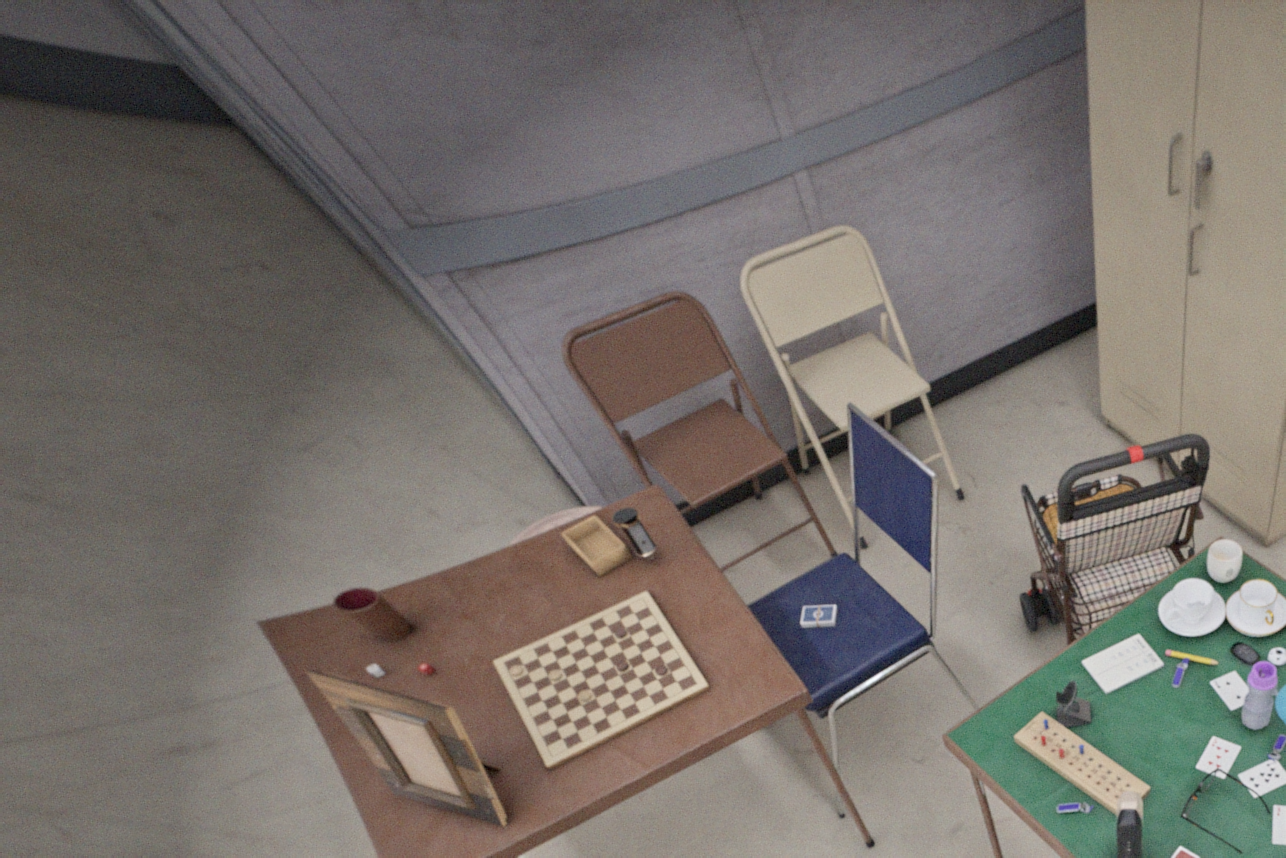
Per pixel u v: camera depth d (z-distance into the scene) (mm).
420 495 3428
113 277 3874
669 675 1993
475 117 2401
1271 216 2340
